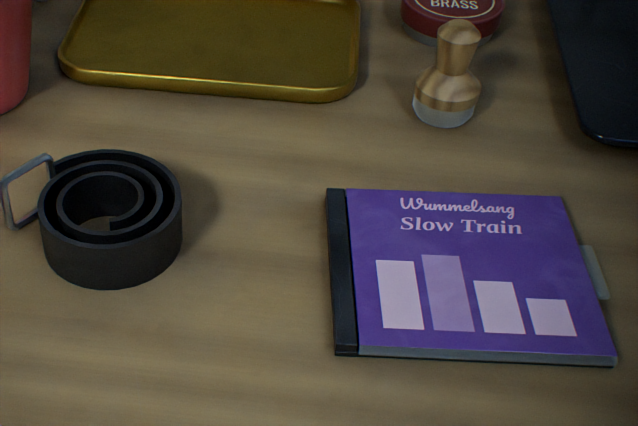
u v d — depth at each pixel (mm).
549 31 689
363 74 644
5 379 440
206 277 492
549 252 493
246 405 429
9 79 585
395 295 469
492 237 502
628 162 569
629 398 433
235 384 438
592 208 536
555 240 501
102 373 443
